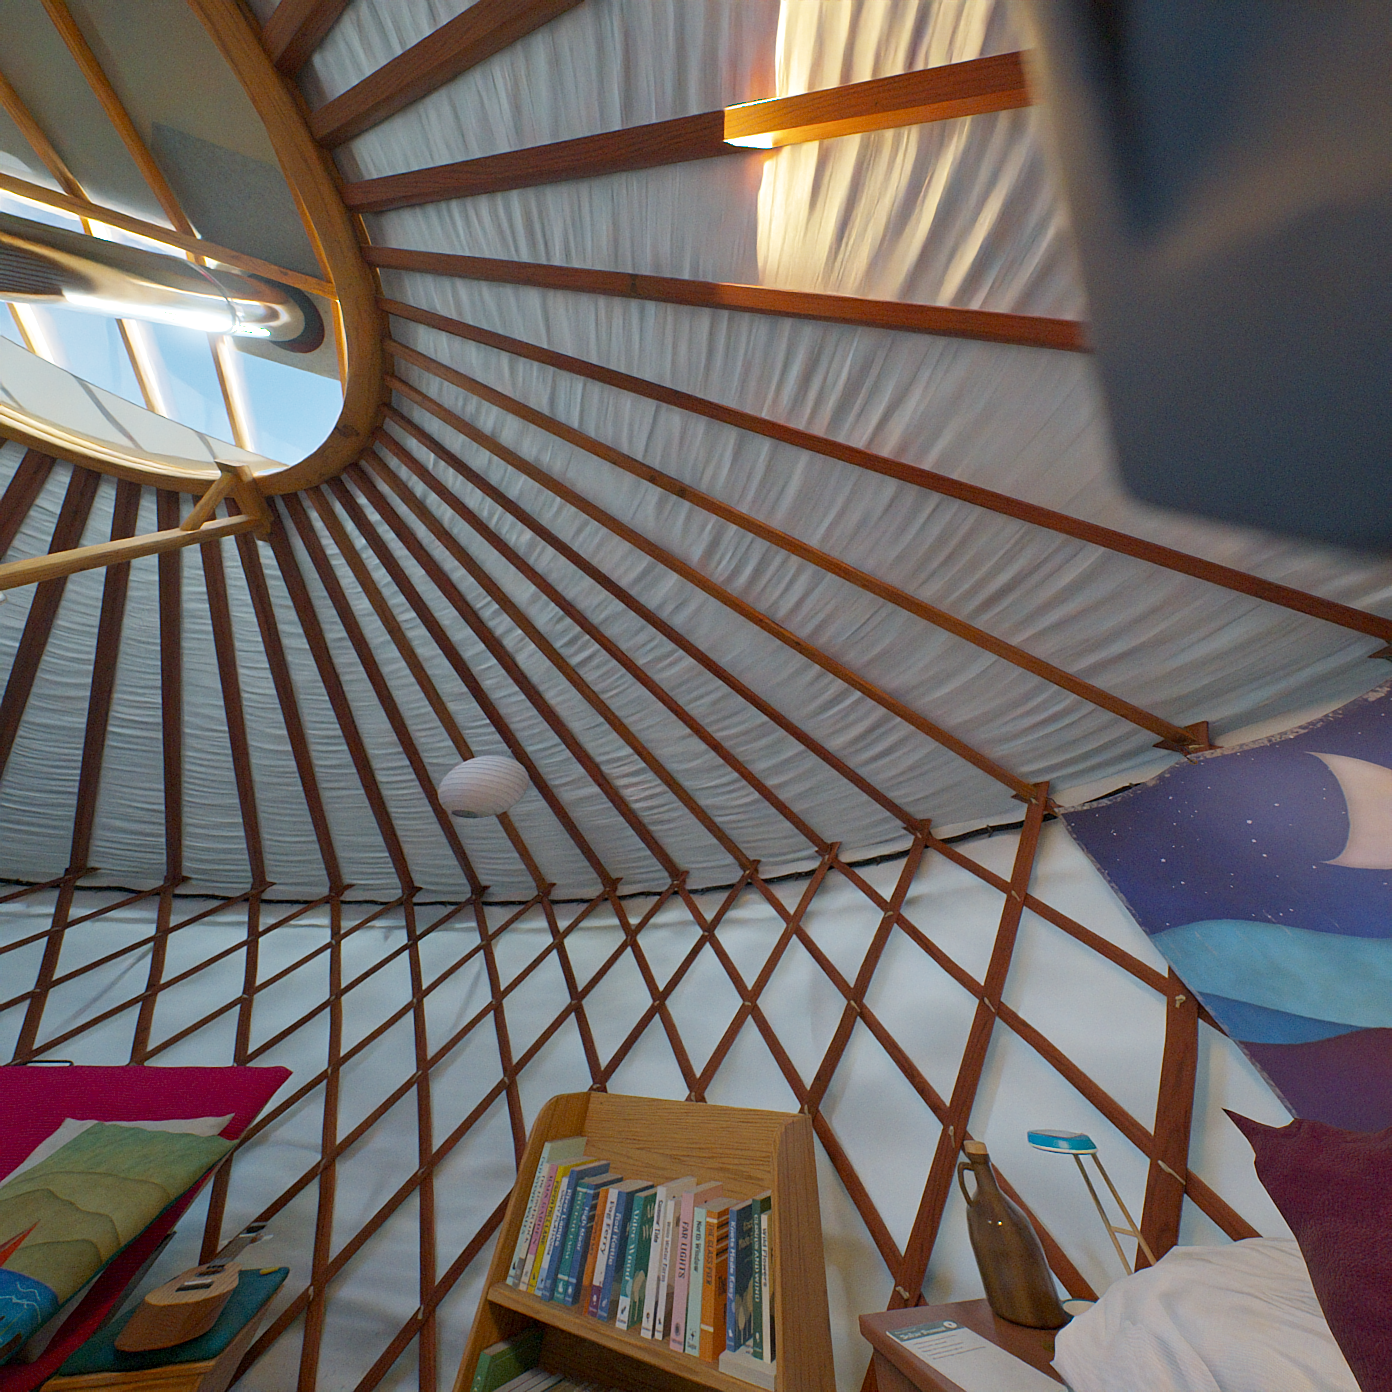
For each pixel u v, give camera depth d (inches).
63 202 46.32
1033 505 31.90
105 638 68.25
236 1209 53.83
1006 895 44.40
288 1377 42.84
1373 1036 22.31
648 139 28.12
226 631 70.56
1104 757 41.75
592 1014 63.69
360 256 42.80
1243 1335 12.81
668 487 43.79
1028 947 40.52
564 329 40.40
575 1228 37.98
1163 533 30.68
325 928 83.51
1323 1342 11.93
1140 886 33.39
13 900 76.94
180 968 75.88
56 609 66.79
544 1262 37.11
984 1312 24.16
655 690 59.46
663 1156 43.24
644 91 27.55
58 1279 31.89
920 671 44.57
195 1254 51.06
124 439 58.44
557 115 30.22
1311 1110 23.35
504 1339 35.91
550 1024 62.95
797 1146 37.37
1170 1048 29.48
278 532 65.40
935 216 25.45
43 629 66.72
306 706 76.17
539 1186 41.40
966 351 29.28
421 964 77.36
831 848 62.42
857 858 60.33
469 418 51.19
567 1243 37.44
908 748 50.34
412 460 56.49
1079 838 39.00
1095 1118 31.45
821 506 39.81
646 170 30.38
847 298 29.08
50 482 61.30
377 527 64.09
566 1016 63.10
